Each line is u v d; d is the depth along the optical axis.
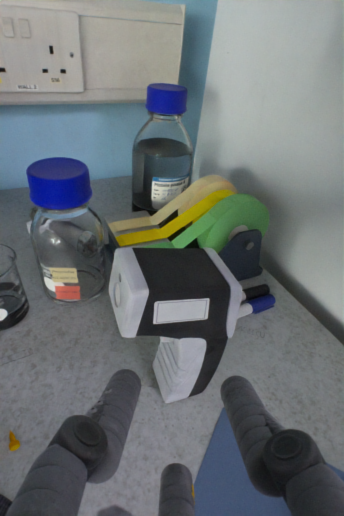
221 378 0.266
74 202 0.246
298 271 0.380
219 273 0.172
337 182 0.307
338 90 0.286
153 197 0.415
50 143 0.487
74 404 0.239
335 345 0.303
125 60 0.410
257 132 0.393
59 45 0.363
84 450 0.072
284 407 0.250
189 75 0.511
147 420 0.233
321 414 0.248
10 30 0.335
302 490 0.064
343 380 0.274
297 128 0.336
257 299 0.327
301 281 0.379
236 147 0.438
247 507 0.196
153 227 0.345
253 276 0.368
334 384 0.270
